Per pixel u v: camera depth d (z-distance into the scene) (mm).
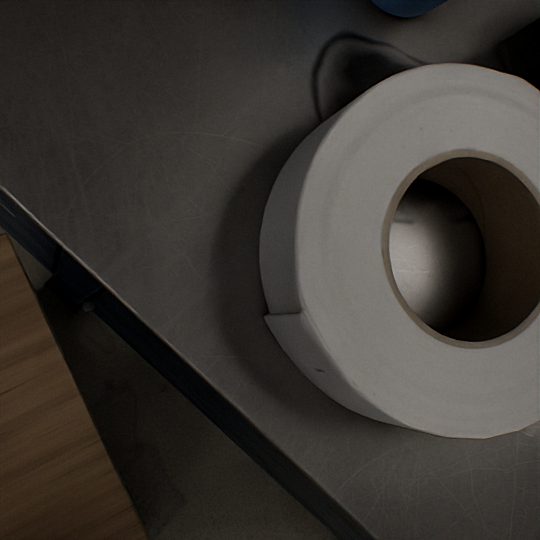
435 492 370
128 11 342
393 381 308
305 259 301
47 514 496
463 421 316
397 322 310
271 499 1270
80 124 333
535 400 326
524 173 332
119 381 1213
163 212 341
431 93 321
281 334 336
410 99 318
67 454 501
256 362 349
